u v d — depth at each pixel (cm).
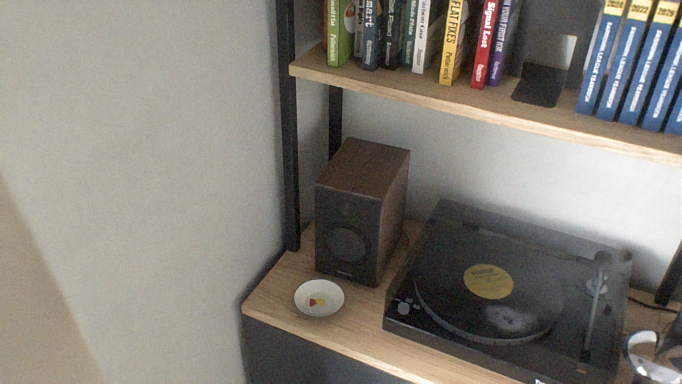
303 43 125.3
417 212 151.8
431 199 147.6
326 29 112.5
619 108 99.7
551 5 99.1
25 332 24.7
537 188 132.9
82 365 31.1
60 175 75.5
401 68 110.5
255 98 113.8
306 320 123.5
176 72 90.5
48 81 70.0
